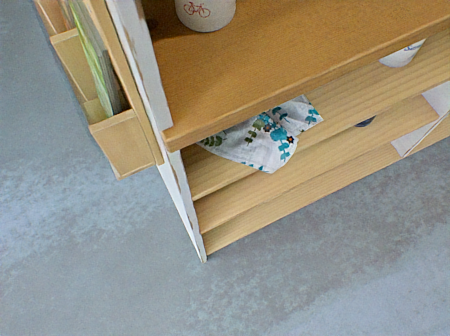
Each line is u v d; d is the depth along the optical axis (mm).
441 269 1254
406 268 1254
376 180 1363
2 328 1190
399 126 1035
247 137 742
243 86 468
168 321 1194
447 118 1330
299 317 1198
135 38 311
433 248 1278
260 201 957
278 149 726
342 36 494
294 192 1232
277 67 478
